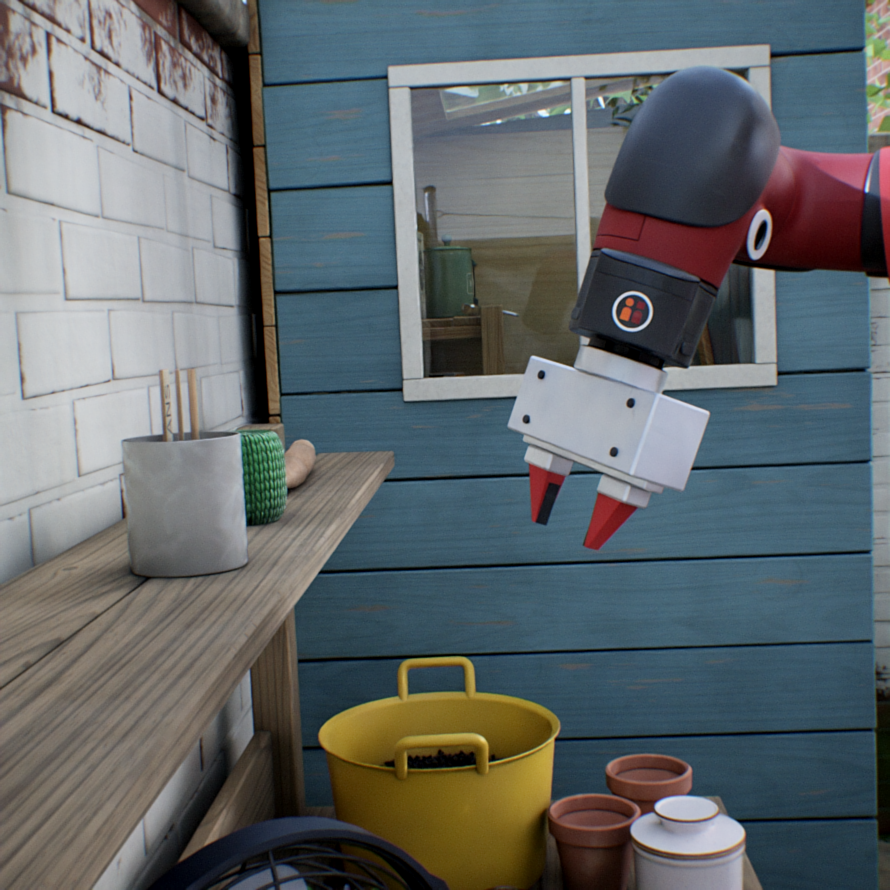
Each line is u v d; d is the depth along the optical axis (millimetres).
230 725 1577
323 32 1697
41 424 980
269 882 613
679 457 758
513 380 1721
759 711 1753
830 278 1693
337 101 1704
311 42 1699
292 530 963
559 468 829
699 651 1751
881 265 856
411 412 1738
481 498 1744
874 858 1764
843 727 1749
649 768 1473
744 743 1758
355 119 1705
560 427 802
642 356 779
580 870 1288
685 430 756
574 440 788
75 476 1056
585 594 1749
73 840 387
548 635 1758
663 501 1732
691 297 740
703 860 1177
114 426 1158
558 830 1289
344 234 1720
